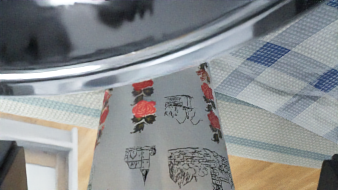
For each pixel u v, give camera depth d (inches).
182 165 5.15
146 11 3.28
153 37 3.15
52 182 71.61
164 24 3.14
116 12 3.42
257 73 6.88
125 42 3.26
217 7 2.91
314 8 2.70
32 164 72.02
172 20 3.11
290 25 6.07
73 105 7.82
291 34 6.21
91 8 3.54
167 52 3.09
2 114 71.91
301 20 6.00
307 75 6.89
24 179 4.83
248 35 2.91
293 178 86.67
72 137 73.69
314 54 6.51
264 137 8.47
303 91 7.21
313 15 5.92
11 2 3.77
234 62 6.69
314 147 8.70
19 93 3.62
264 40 6.31
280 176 86.17
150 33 3.18
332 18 5.96
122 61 3.23
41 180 71.24
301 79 6.97
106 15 3.45
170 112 5.49
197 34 2.96
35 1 3.74
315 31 6.15
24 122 73.60
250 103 7.51
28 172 71.28
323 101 7.39
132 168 5.25
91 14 3.51
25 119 72.87
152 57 3.15
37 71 3.43
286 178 86.76
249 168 83.96
